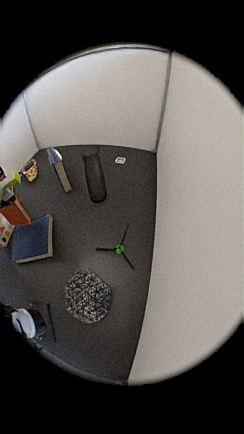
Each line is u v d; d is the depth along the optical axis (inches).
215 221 3.47
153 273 12.00
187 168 7.00
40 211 17.37
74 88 16.40
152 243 15.39
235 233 2.24
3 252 11.90
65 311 9.92
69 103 19.78
